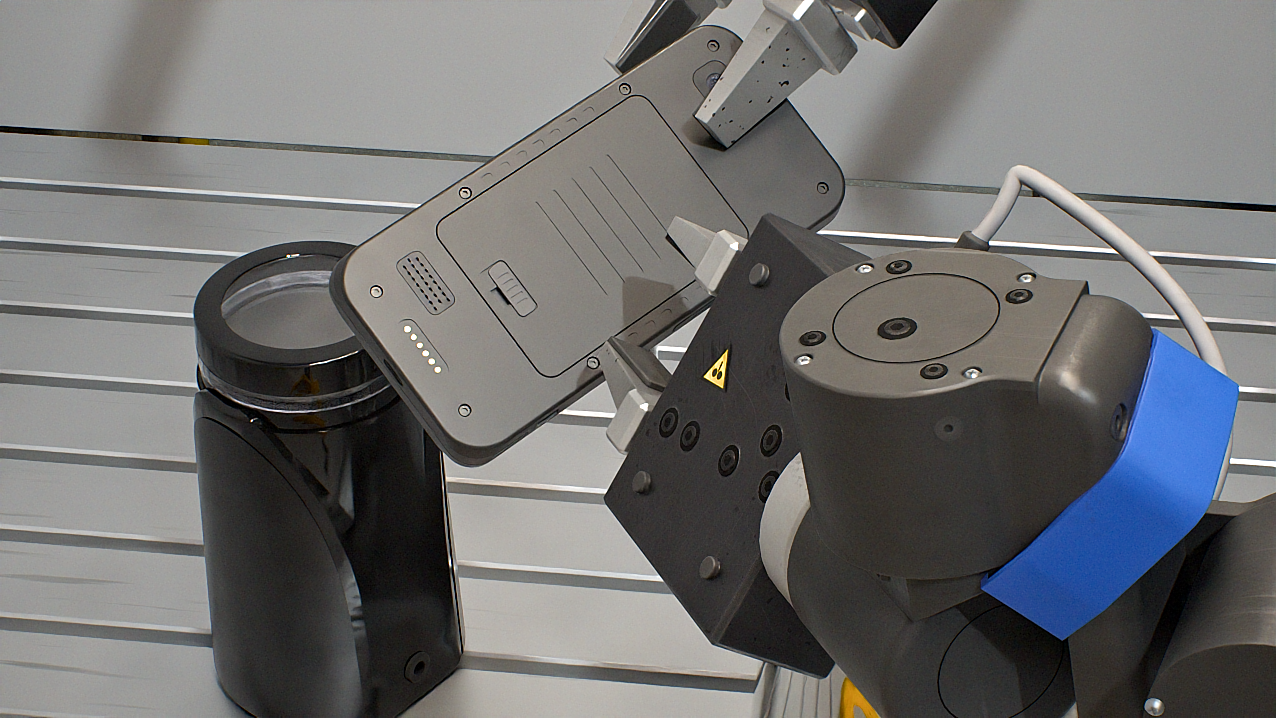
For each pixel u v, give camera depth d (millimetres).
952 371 491
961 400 488
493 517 1085
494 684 1000
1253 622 488
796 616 604
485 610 1036
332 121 1327
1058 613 512
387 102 1315
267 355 883
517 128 1315
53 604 1041
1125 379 491
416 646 978
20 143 1342
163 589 1048
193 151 1335
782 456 598
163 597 1044
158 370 1174
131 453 1123
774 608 600
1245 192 1282
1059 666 546
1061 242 1259
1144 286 1226
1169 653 503
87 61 1324
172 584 1050
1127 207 1285
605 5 1264
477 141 1323
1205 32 1230
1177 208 1284
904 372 494
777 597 599
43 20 1312
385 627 957
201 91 1326
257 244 1261
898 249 1254
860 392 491
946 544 506
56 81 1334
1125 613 508
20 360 1181
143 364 1178
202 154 1332
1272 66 1237
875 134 1289
